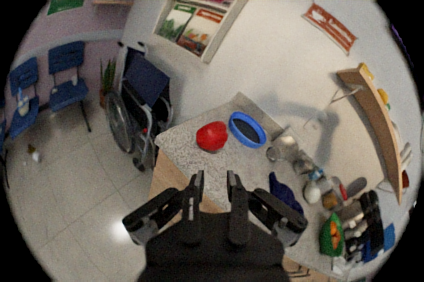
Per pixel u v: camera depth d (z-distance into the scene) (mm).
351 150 419
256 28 464
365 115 320
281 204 86
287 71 489
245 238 54
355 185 432
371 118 270
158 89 643
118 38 961
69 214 468
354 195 442
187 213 77
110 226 640
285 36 416
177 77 831
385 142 202
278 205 86
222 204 291
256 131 579
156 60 867
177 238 62
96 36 712
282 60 479
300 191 461
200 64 705
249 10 427
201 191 126
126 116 757
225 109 588
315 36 336
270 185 397
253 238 61
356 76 209
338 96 388
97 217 620
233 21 497
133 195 905
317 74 415
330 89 404
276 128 614
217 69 667
